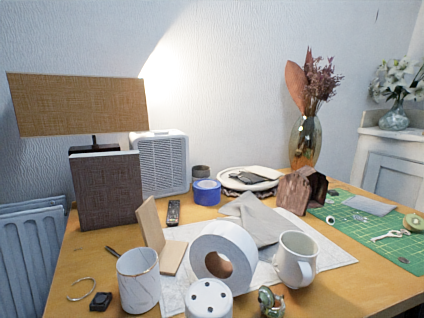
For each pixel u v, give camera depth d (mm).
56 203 924
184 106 1097
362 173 1620
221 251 511
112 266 632
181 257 641
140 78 840
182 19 997
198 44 1048
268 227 785
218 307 407
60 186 988
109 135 1006
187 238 739
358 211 911
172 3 968
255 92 1222
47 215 844
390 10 1416
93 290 562
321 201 948
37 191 962
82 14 869
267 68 1212
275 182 1045
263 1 1112
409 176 1398
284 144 1390
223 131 1211
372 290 570
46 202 911
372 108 1589
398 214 895
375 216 879
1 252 827
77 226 812
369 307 528
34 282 890
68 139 953
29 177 939
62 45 870
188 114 1114
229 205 935
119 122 848
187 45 1031
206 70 1092
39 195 969
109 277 597
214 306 408
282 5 1153
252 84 1203
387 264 652
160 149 954
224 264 573
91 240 738
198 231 774
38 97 745
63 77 756
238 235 516
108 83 806
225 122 1201
